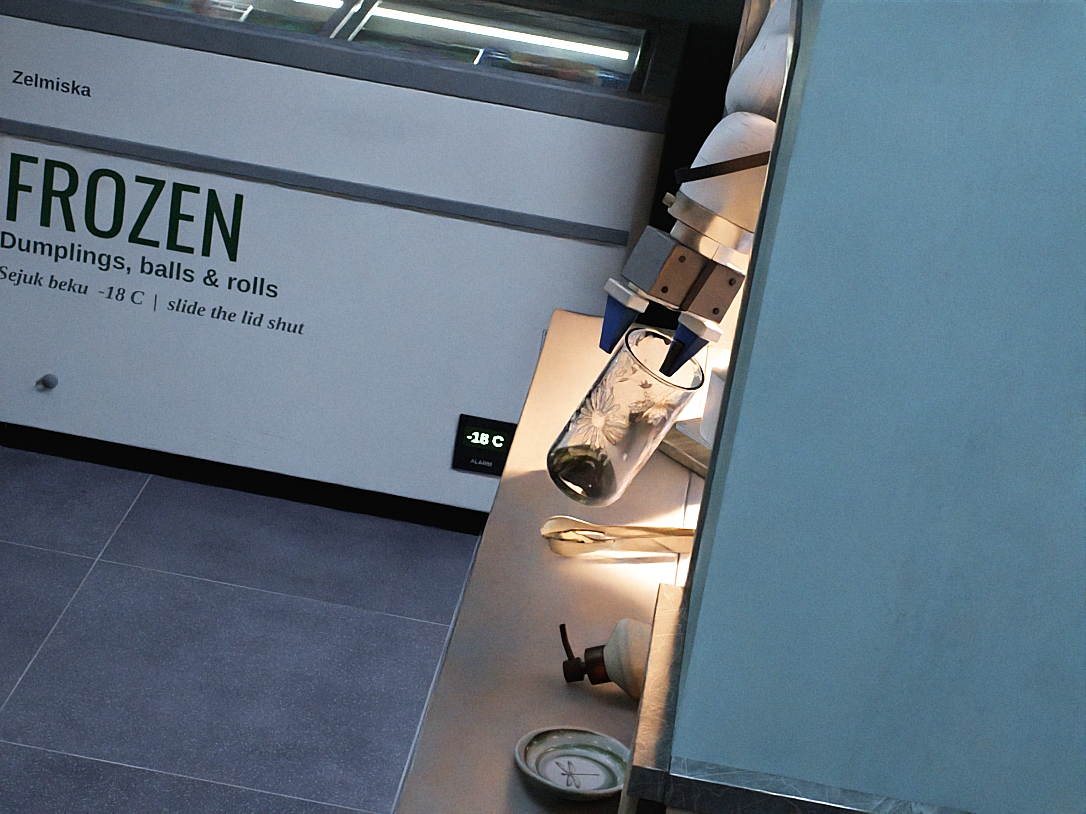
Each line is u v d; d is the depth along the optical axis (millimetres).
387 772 3664
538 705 2001
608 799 1886
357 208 4198
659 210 4816
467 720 1962
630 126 4093
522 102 4097
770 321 1360
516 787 1882
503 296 4229
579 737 1930
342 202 4197
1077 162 1308
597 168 4126
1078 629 1410
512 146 4128
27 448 4482
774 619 1428
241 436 4382
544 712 1992
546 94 4088
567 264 4195
